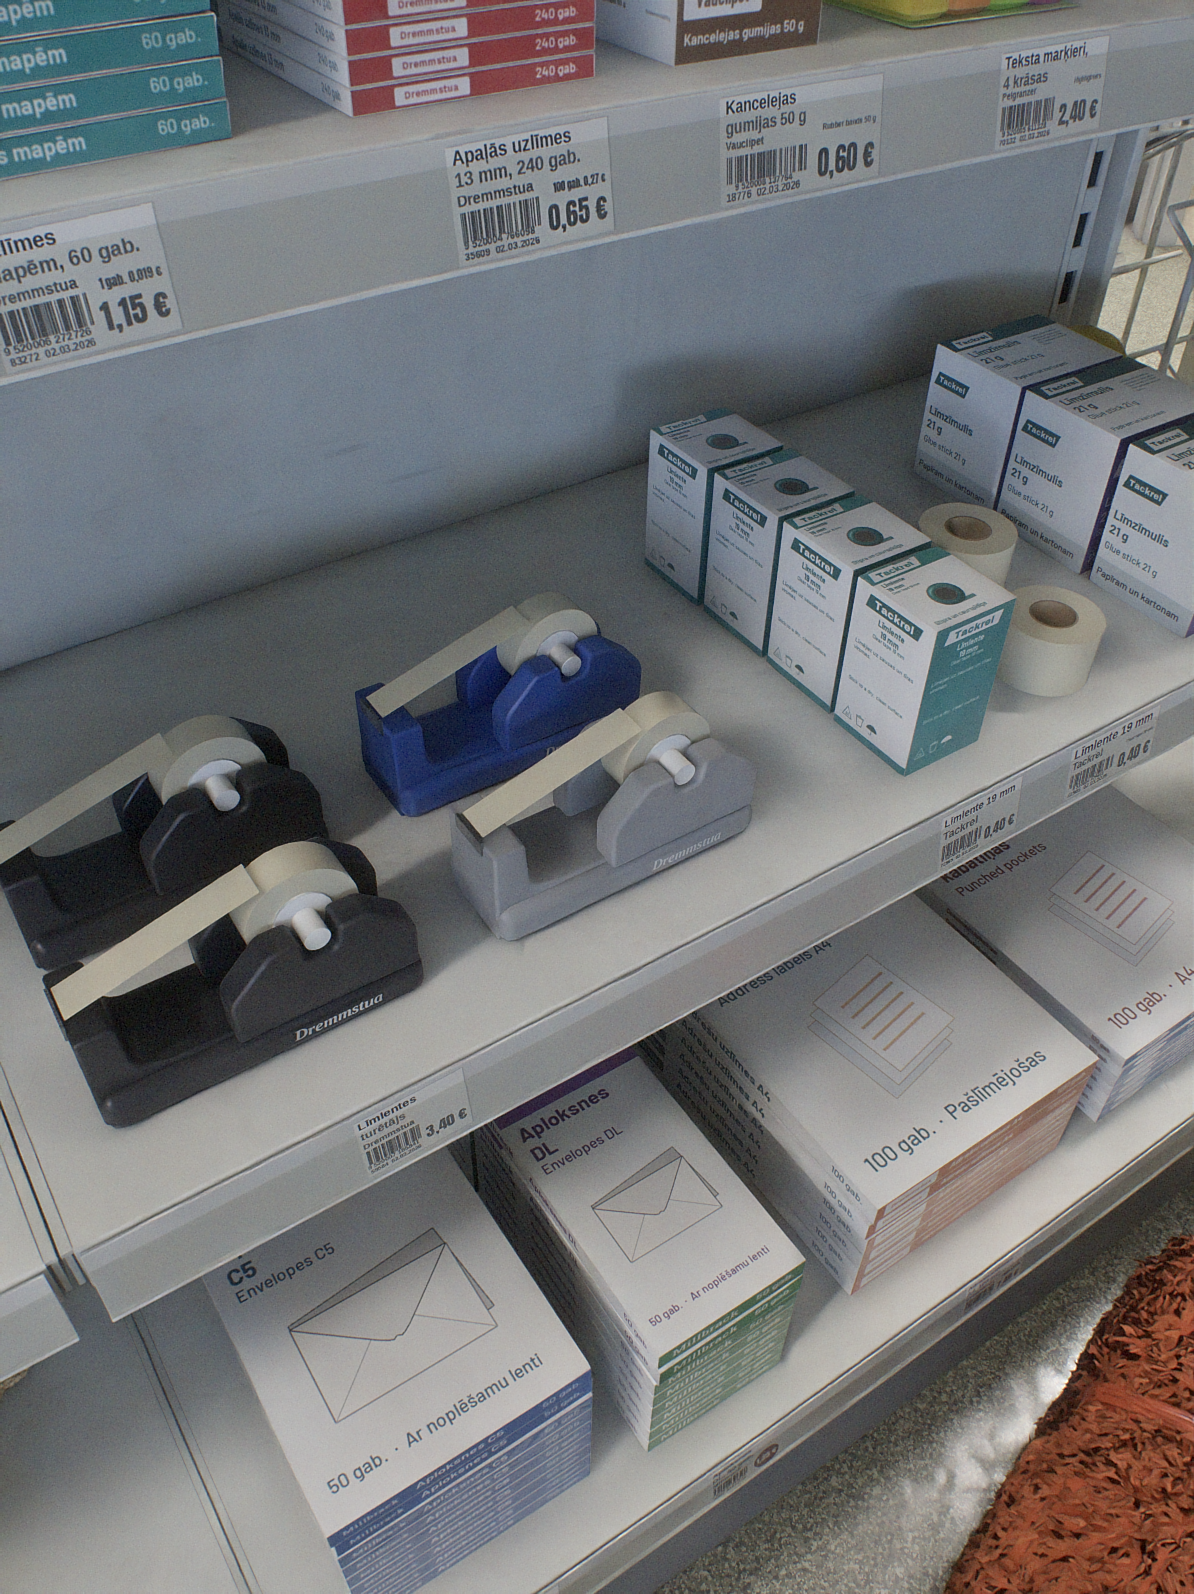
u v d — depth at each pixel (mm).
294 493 812
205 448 760
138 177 372
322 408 788
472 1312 737
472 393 842
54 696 749
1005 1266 944
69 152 375
